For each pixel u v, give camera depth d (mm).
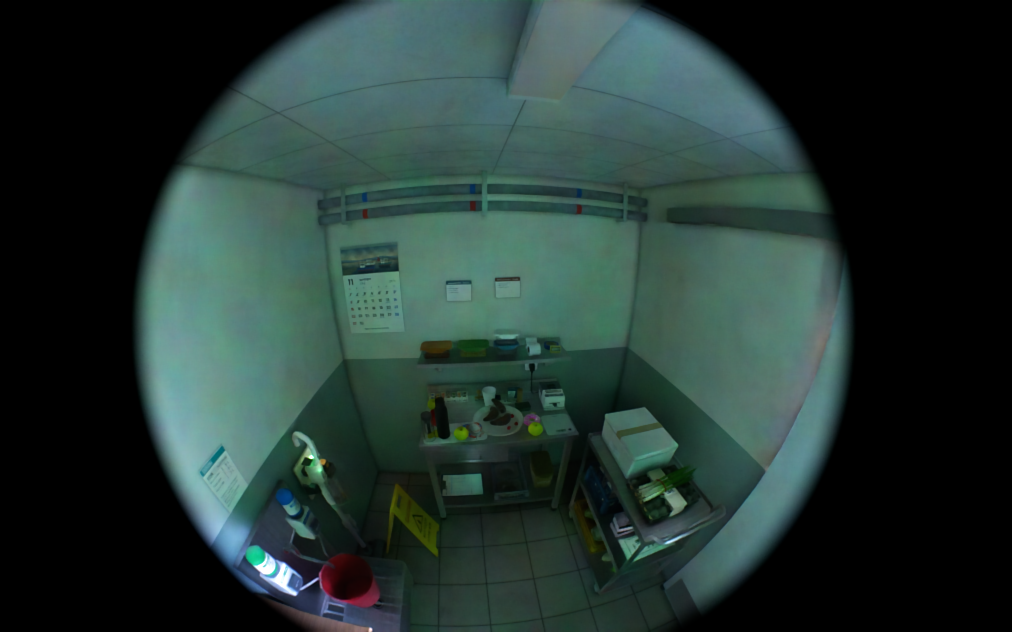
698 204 1062
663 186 1309
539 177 1494
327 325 1536
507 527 1657
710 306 1081
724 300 983
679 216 1159
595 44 241
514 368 1892
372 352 1760
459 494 1754
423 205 1415
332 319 1608
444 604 1059
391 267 1589
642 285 1690
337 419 1553
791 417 582
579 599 1057
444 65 366
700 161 750
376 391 1859
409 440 2030
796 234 543
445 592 1143
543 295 1740
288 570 571
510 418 1570
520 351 1725
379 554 1324
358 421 1889
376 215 1408
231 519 503
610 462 1245
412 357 1797
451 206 1430
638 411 1381
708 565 734
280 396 999
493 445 1448
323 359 1461
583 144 849
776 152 420
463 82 442
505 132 778
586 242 1650
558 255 1664
